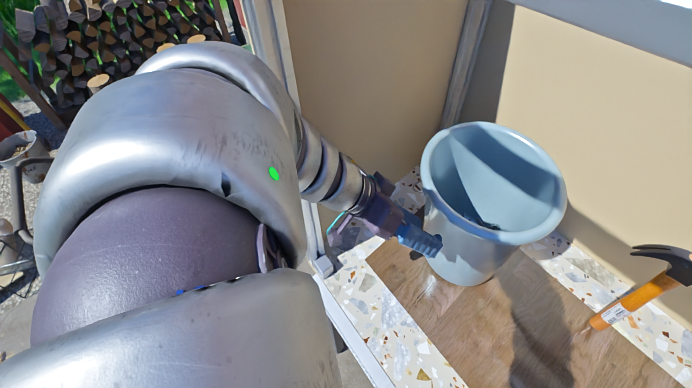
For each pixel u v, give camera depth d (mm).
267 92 155
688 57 92
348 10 486
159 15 2590
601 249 744
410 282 765
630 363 635
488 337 681
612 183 658
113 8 2322
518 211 704
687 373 620
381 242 837
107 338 63
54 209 93
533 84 700
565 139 697
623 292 721
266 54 389
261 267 95
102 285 75
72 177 90
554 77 658
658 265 656
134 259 77
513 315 705
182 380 64
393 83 670
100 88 2209
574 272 756
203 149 95
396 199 919
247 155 104
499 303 722
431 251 561
